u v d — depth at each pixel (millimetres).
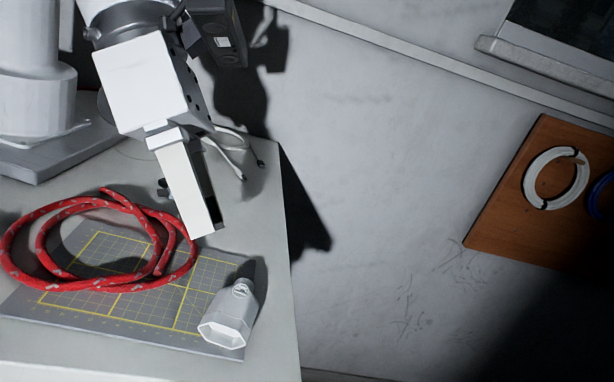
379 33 727
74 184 437
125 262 351
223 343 305
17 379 253
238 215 494
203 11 277
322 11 700
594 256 1013
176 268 366
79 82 733
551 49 862
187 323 313
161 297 329
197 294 345
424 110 822
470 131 855
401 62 771
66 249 342
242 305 321
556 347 1227
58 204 382
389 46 739
